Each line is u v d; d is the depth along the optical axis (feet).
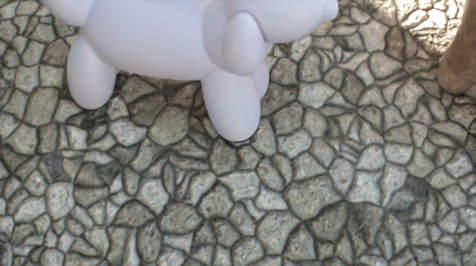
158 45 1.729
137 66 1.777
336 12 1.621
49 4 1.769
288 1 1.575
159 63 1.751
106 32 1.760
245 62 1.623
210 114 1.826
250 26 1.586
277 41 1.643
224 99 1.774
